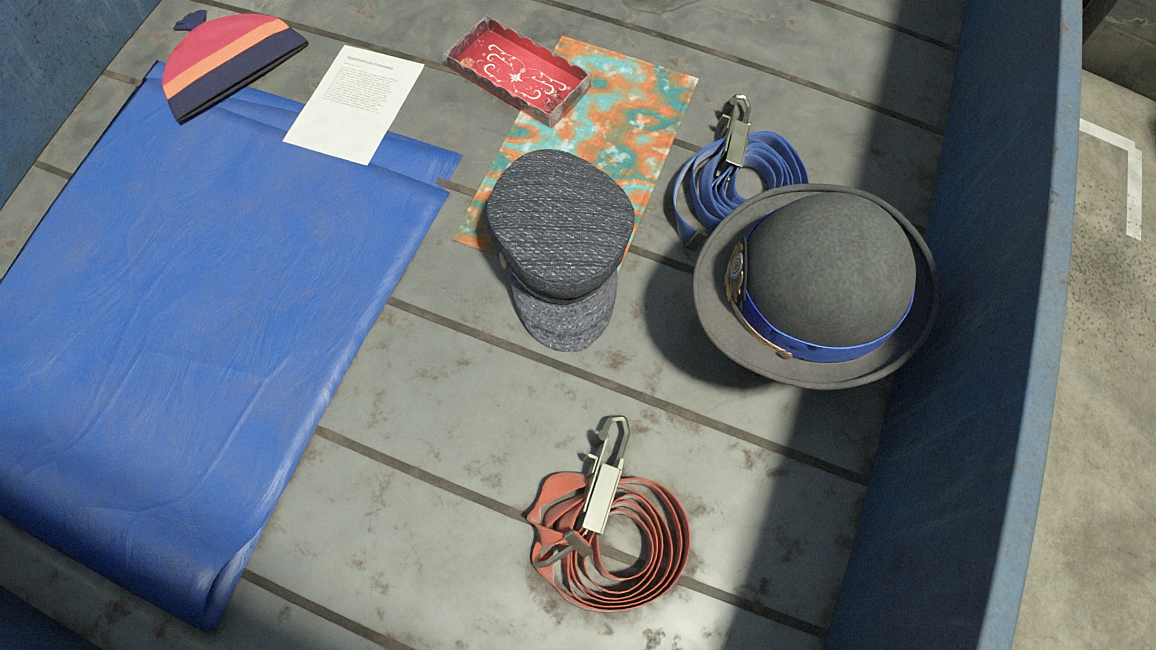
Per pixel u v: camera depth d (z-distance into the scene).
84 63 1.136
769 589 0.885
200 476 0.922
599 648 0.859
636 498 0.906
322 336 1.001
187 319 1.008
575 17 1.224
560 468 0.940
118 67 1.188
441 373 0.986
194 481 0.917
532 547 0.903
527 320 0.997
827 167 1.116
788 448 0.950
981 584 0.559
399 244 1.054
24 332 0.993
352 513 0.915
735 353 0.837
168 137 1.126
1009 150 0.828
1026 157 0.769
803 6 1.245
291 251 1.049
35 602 0.861
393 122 1.138
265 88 1.165
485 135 1.130
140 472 0.912
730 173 1.097
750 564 0.897
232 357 0.988
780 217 0.783
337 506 0.918
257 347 0.994
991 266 0.776
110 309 1.013
